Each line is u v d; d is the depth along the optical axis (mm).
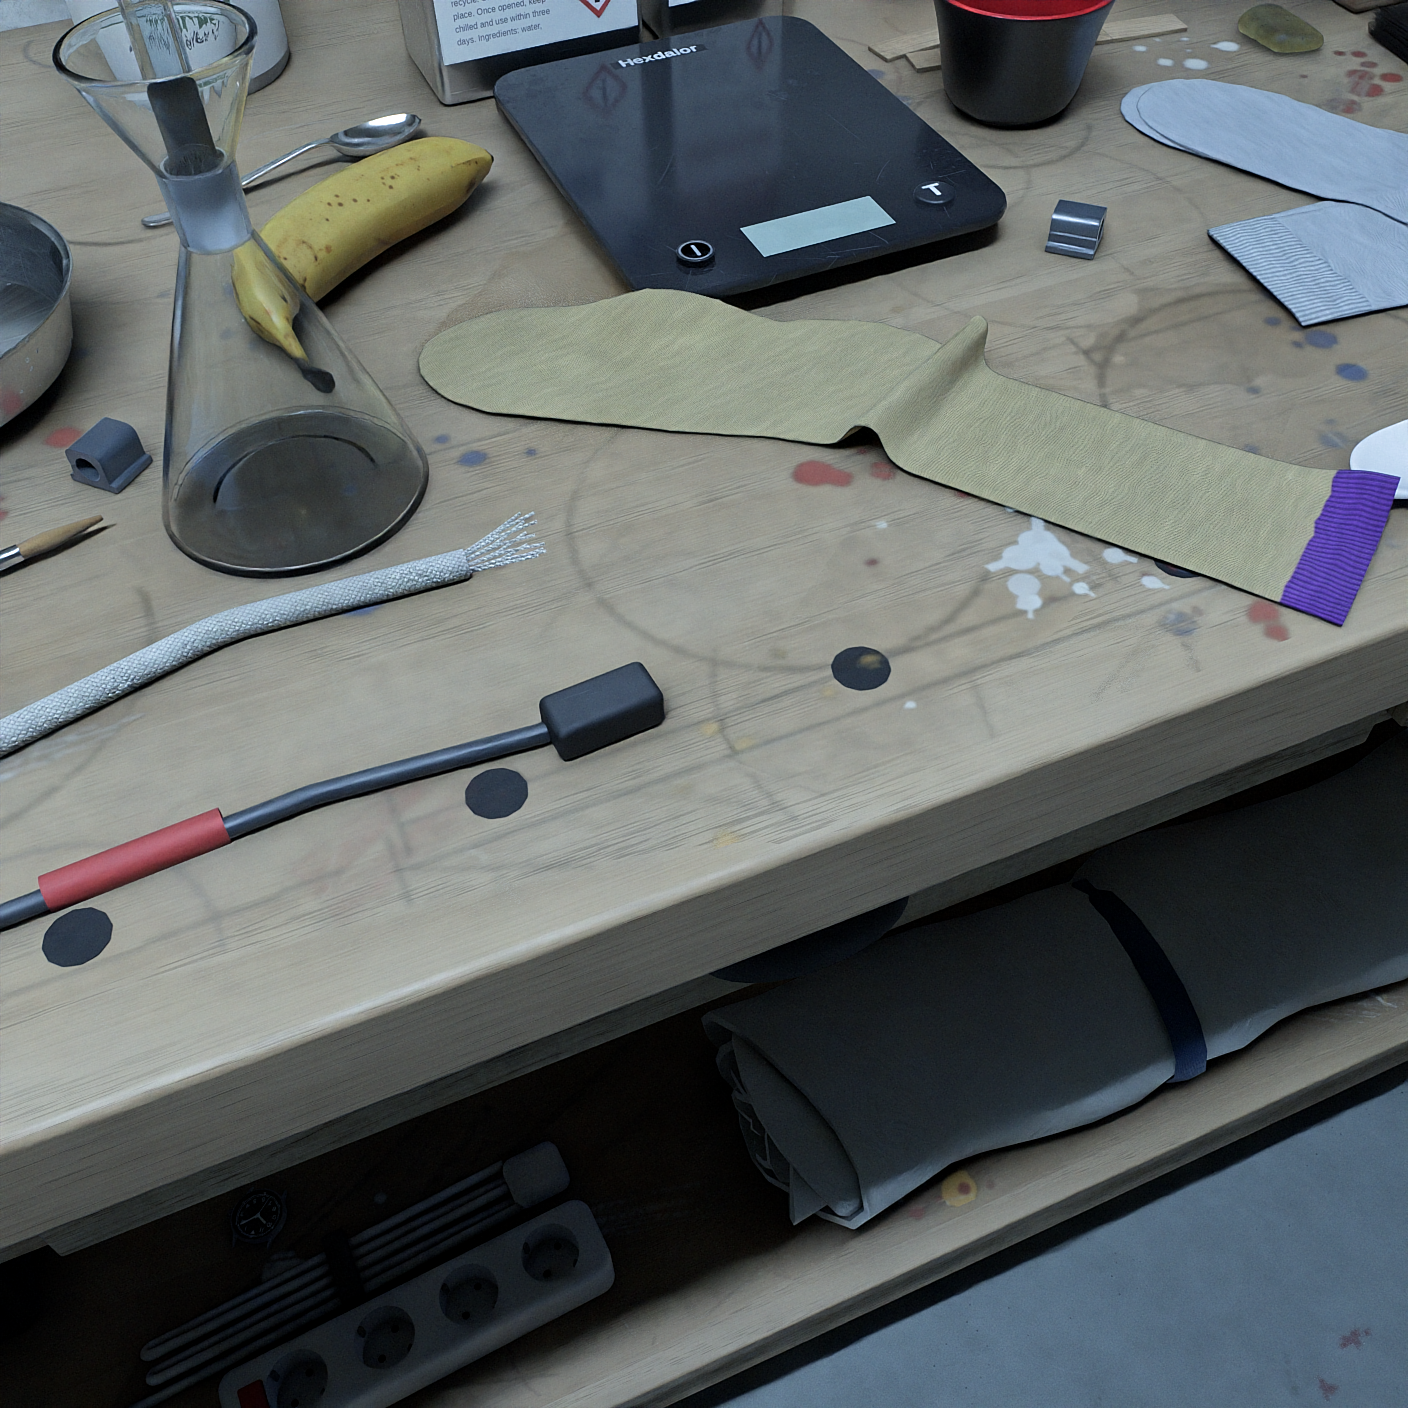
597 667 439
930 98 684
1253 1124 1078
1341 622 440
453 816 402
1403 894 1028
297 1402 881
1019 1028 952
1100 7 610
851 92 652
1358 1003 1074
